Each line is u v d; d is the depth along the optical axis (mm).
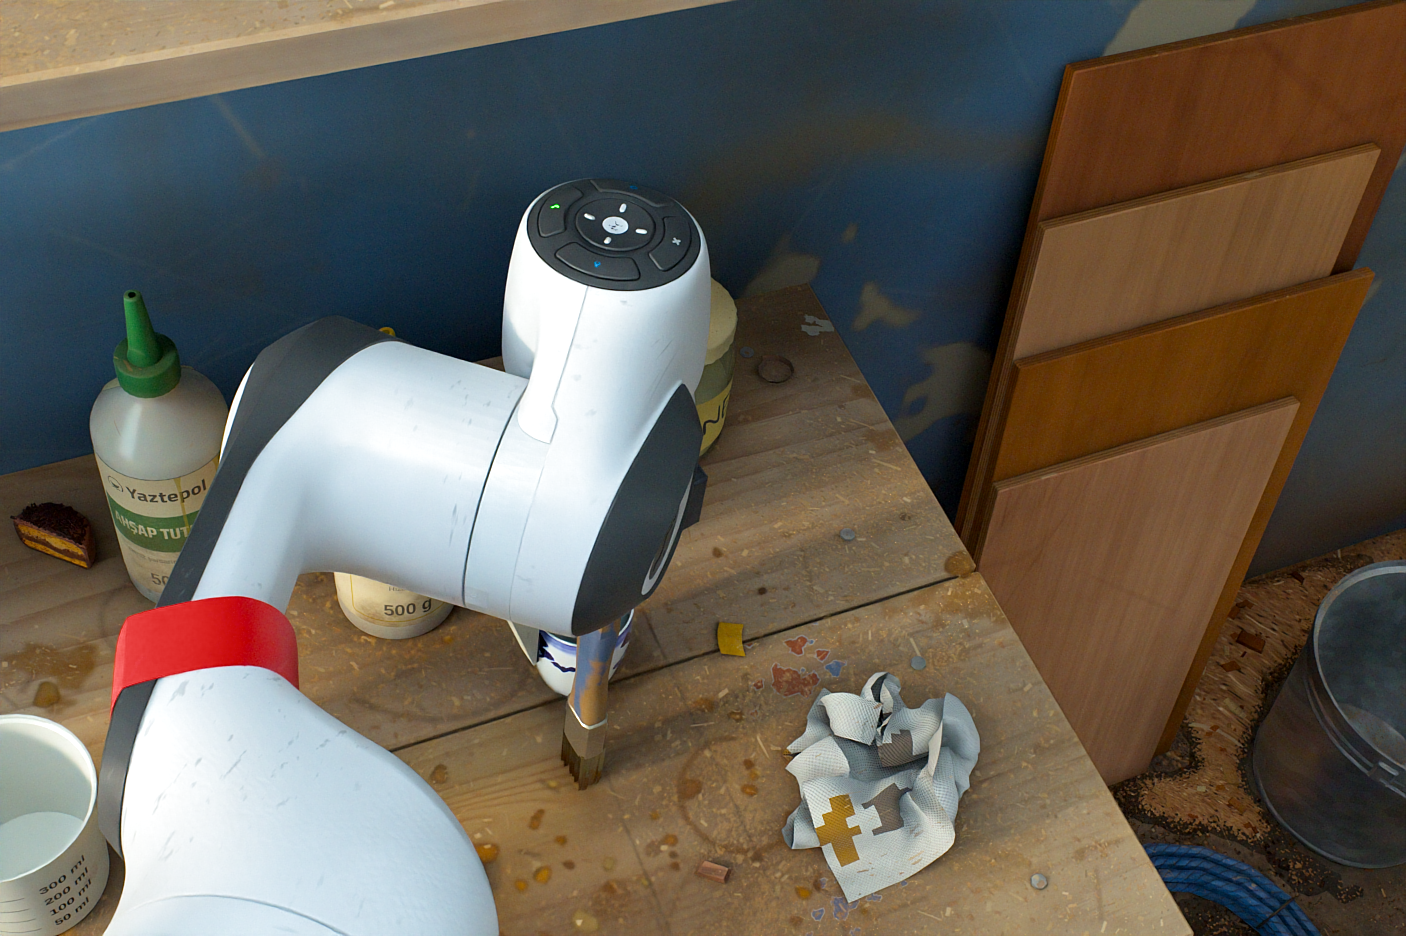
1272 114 1338
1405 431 2007
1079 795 1013
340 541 669
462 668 1018
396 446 656
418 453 655
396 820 496
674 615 1056
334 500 658
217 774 504
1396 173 1532
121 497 934
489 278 1163
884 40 1133
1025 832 995
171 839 490
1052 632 1683
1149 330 1434
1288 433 1631
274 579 610
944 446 1598
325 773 504
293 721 525
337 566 685
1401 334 1797
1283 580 2189
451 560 662
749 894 954
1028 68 1214
